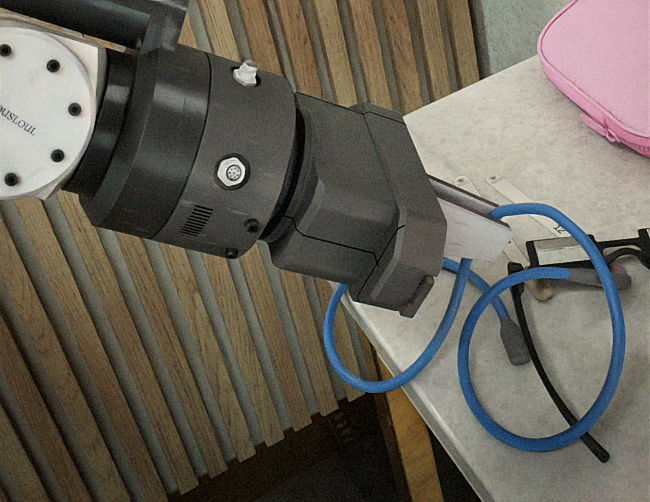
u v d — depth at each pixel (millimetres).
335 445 1554
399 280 449
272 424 1457
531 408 513
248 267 1332
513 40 1308
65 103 386
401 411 781
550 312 564
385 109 531
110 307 1258
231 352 1397
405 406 781
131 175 416
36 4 427
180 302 1306
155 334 1304
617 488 467
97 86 418
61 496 1357
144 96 422
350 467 1535
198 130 425
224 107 435
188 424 1410
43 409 1270
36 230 1173
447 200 504
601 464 479
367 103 527
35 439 1303
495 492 477
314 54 1277
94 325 1259
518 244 614
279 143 440
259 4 1195
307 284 1413
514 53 1320
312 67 1261
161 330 1306
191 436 1420
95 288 1239
